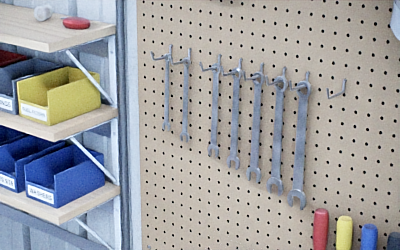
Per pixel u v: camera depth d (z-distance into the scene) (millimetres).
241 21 1582
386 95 1430
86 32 1756
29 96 1842
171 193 1822
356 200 1524
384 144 1457
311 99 1528
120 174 1947
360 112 1471
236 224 1725
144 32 1748
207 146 1719
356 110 1475
